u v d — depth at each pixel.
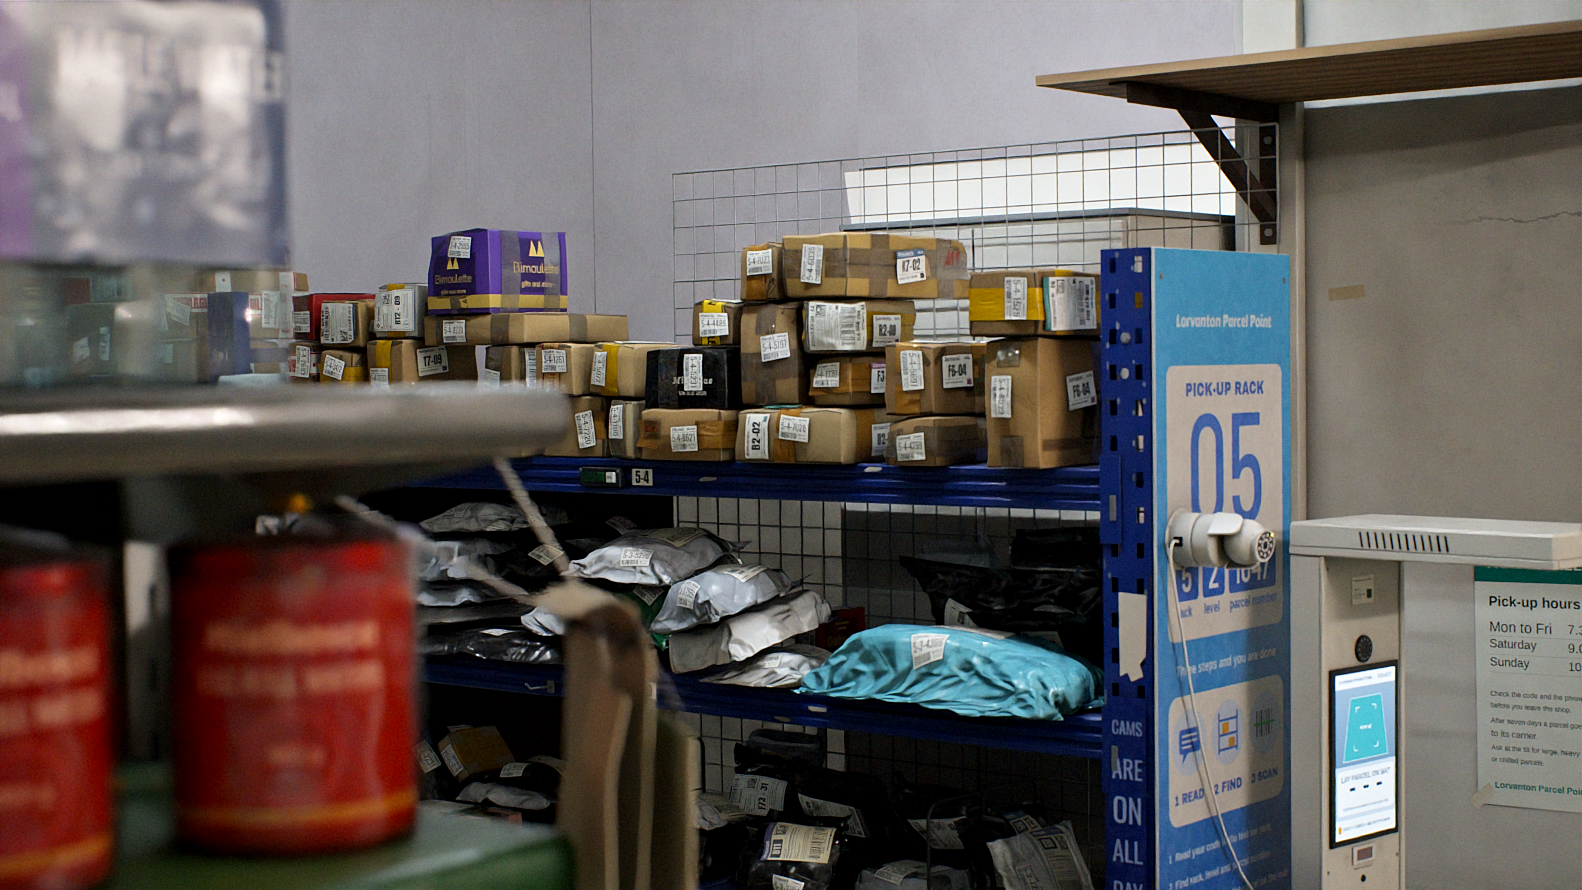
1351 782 3.393
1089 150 4.543
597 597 1.307
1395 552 3.244
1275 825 3.531
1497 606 3.745
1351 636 3.394
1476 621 3.769
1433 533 3.197
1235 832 3.436
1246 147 3.971
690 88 5.195
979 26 4.689
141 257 1.252
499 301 4.084
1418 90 3.747
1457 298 3.770
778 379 3.657
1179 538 3.256
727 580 3.729
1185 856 3.326
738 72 5.103
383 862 1.237
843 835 3.729
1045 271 3.315
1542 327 3.681
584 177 5.420
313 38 6.030
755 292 3.678
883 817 3.904
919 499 3.513
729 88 5.121
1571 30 3.076
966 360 3.509
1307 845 3.371
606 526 4.202
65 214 1.216
